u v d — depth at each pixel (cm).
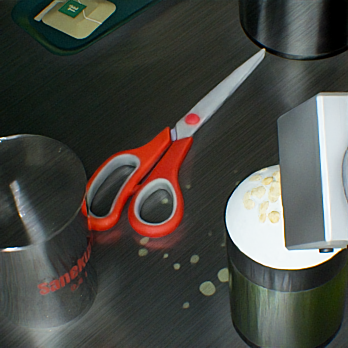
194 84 78.9
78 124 77.1
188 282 67.4
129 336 65.1
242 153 74.1
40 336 65.5
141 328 65.4
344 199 35.7
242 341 64.2
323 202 35.6
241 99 77.5
